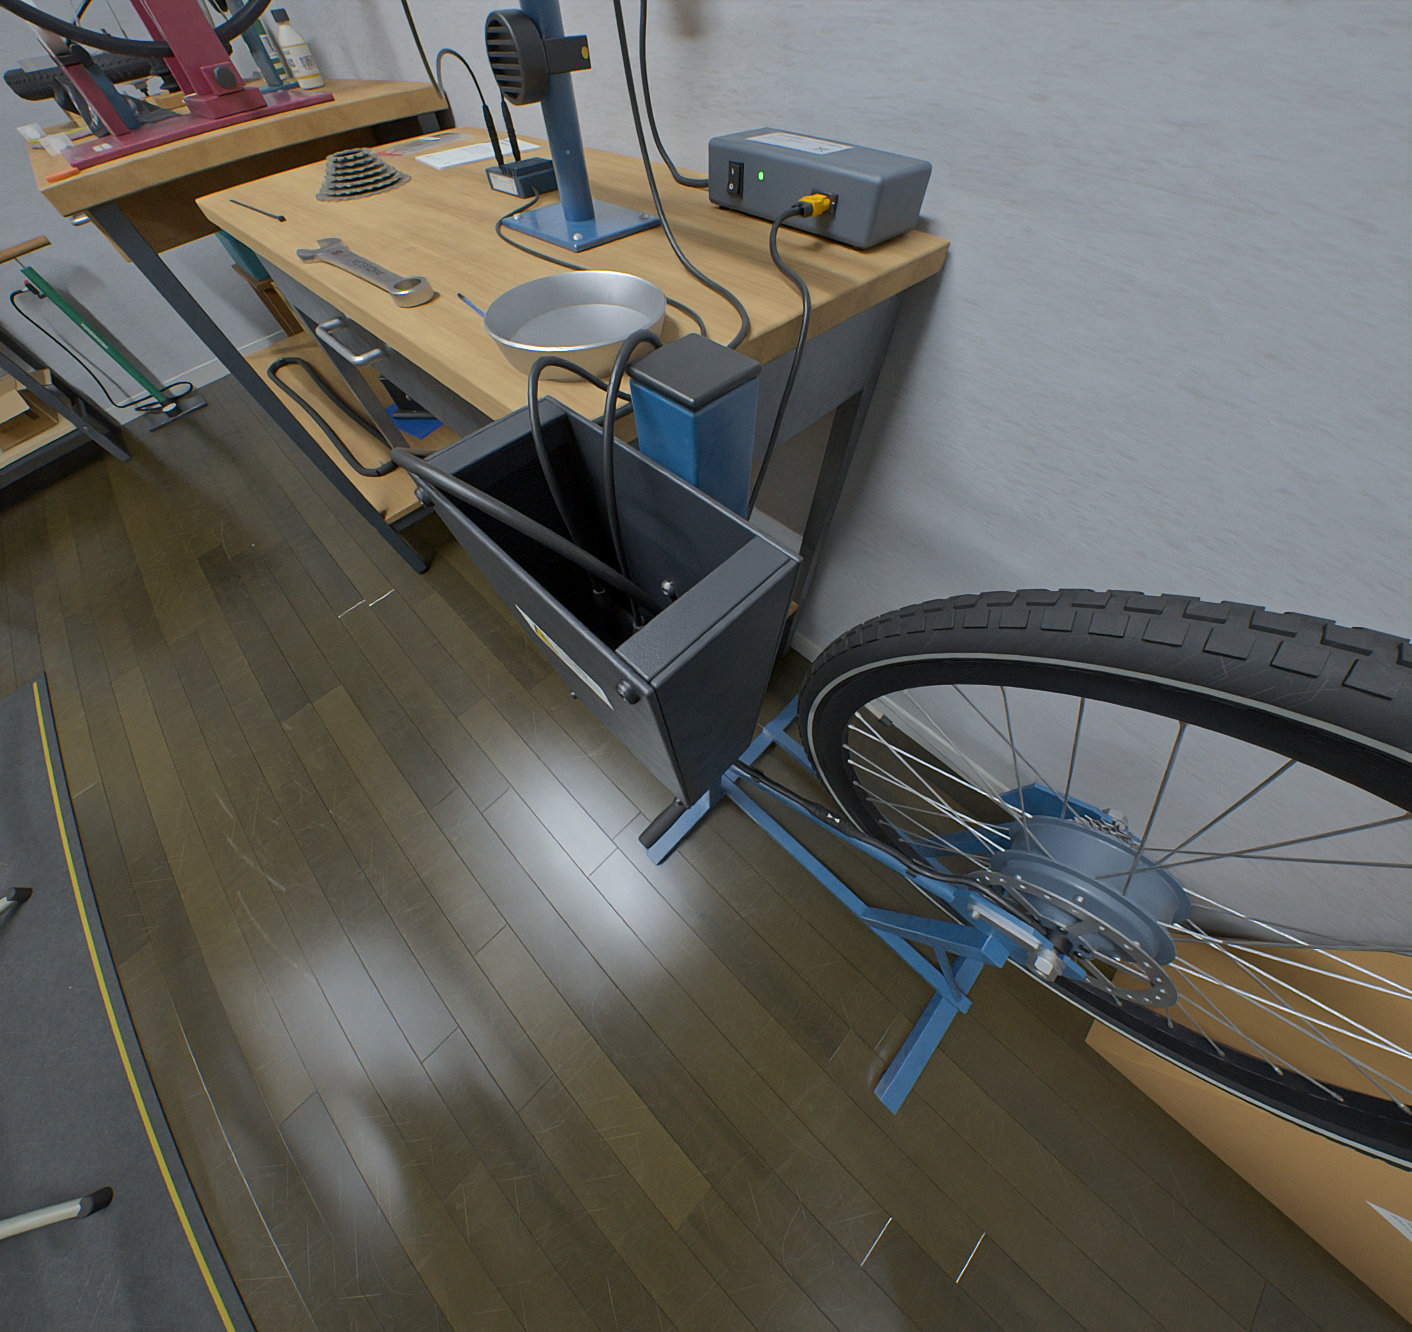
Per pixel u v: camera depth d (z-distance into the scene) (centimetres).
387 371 45.8
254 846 84.6
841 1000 73.6
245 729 96.8
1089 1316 53.2
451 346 26.0
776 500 76.6
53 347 133.9
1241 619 16.0
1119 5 21.5
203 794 89.4
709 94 40.2
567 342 25.2
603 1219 59.8
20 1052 65.3
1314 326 25.0
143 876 81.1
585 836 86.6
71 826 84.9
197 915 78.1
